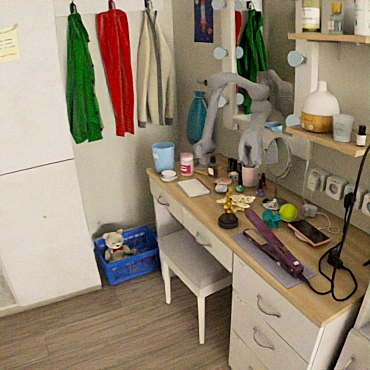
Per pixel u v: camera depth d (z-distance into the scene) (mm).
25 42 1289
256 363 1128
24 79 1347
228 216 1192
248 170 1461
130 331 1676
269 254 1011
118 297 1925
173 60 2182
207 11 1681
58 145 1528
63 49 1836
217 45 1689
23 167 1482
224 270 1441
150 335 1649
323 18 1045
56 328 1684
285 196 1394
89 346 1576
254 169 1460
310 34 889
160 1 1970
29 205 1558
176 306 1844
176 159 2470
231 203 1195
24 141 1444
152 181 1721
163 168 1670
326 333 802
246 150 1361
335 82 1085
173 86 2252
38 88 1391
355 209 1080
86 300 1900
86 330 1679
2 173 1443
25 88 1363
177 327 1696
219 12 1591
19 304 1732
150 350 1556
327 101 972
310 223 1186
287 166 1186
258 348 1091
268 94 1344
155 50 1958
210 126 1588
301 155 1289
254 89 1319
